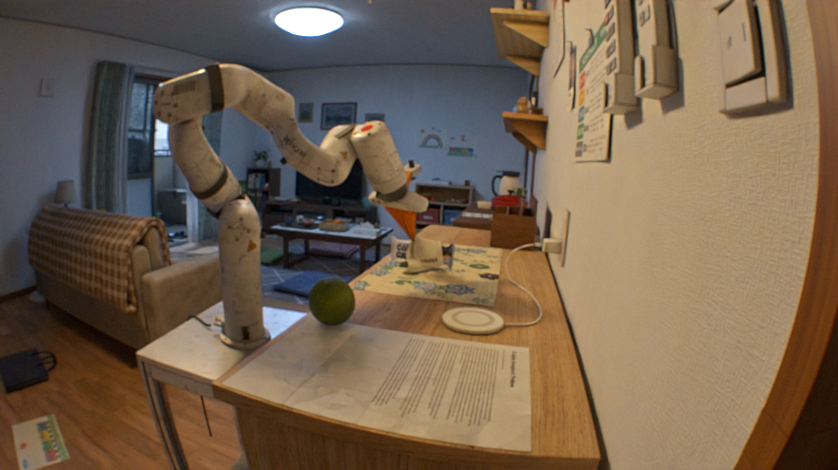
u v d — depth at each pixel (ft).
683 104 0.835
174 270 5.814
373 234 12.143
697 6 0.665
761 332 0.449
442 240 4.304
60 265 5.772
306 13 9.775
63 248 5.706
